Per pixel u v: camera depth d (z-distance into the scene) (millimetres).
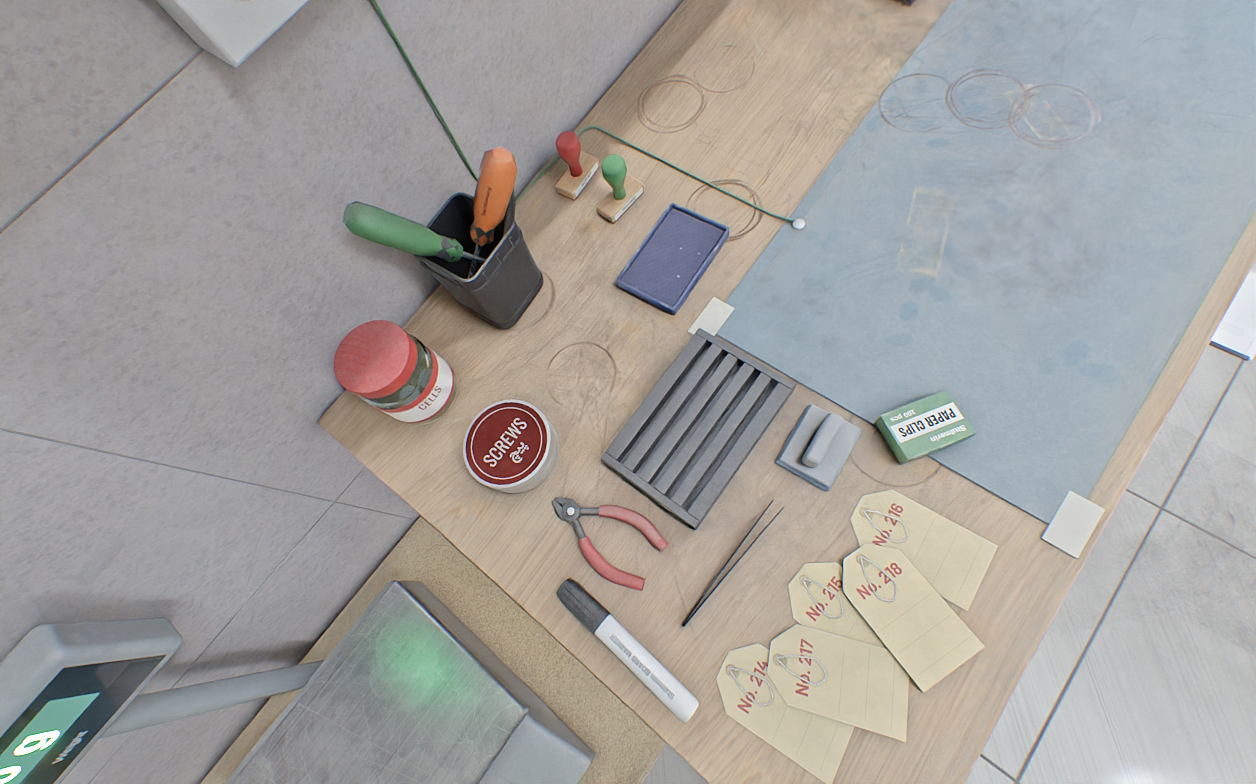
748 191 556
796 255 520
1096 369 442
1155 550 1076
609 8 576
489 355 544
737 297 516
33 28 277
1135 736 990
